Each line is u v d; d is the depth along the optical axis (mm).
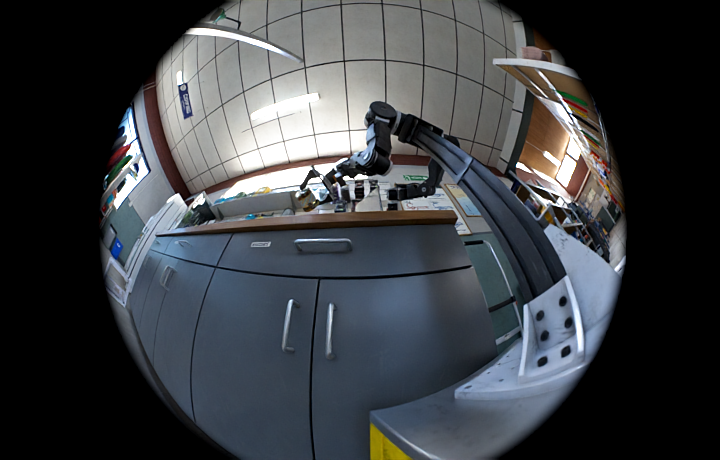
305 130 2072
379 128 399
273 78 1279
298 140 2189
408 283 311
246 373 155
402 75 1421
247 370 161
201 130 1466
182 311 199
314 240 353
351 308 280
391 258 358
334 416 123
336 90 1621
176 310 190
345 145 2330
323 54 1132
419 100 1708
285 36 724
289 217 444
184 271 305
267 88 1387
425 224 435
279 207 1414
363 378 183
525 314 73
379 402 146
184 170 1946
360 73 1426
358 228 430
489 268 901
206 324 205
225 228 431
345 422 114
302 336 237
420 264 342
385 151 442
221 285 296
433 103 1711
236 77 1014
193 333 170
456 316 246
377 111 403
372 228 428
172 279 265
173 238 440
